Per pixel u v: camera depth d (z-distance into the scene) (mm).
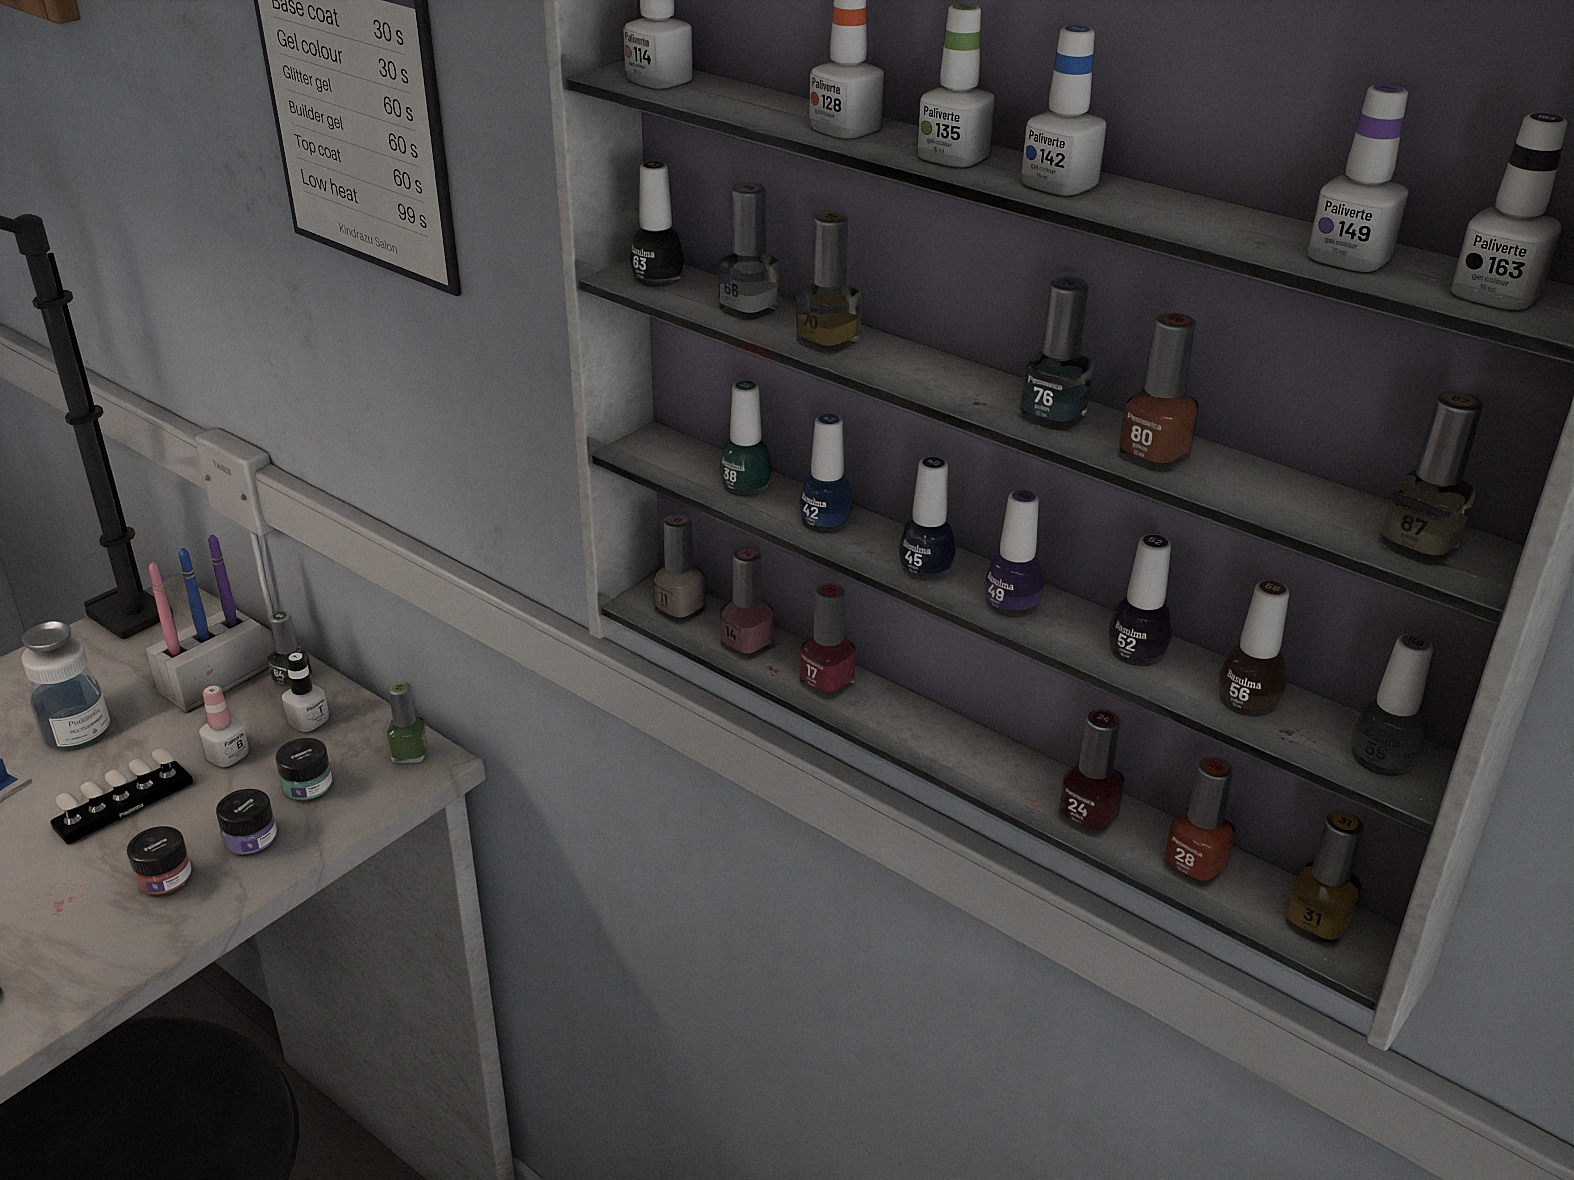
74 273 1643
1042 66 820
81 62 1450
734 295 969
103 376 1706
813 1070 1396
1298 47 733
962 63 803
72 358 1497
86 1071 1543
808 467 1060
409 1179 1981
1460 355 746
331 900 1790
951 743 1042
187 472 1626
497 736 1500
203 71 1330
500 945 1689
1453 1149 938
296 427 1490
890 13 865
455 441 1330
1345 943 898
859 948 1273
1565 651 784
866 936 1260
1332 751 837
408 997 1768
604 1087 1676
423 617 1492
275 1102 1531
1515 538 768
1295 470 825
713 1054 1498
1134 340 855
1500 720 752
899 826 1137
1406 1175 1001
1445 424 719
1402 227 738
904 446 996
